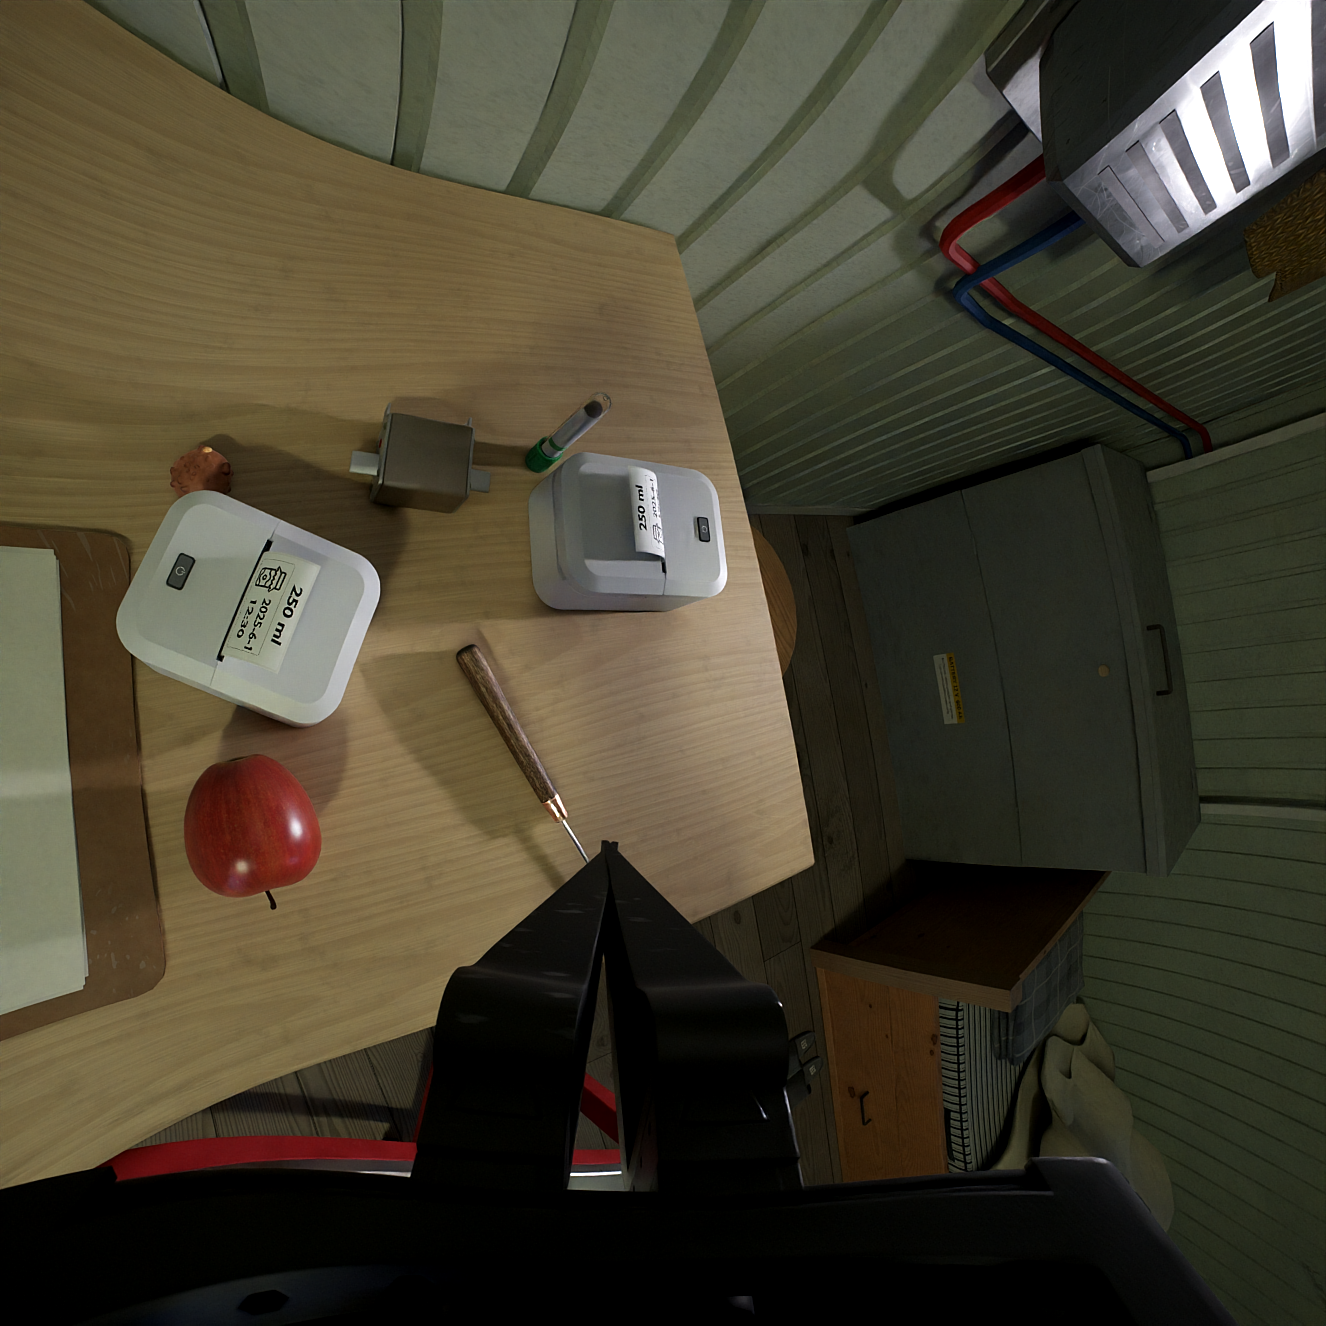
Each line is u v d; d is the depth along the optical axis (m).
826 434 1.152
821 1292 0.064
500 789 0.359
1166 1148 1.714
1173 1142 1.696
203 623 0.235
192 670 0.233
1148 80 0.320
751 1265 0.060
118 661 0.248
